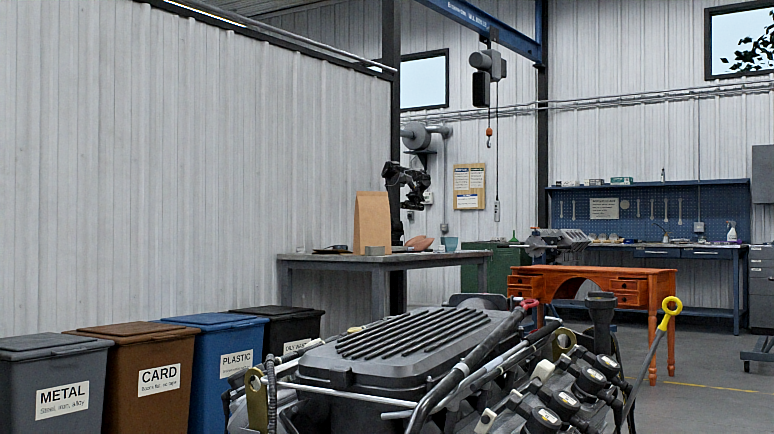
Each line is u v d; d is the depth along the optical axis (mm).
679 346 6519
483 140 9516
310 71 4315
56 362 2490
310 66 4315
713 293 7971
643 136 8385
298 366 1232
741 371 5356
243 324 3178
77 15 3030
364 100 4776
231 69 3747
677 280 8176
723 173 7933
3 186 2771
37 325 2861
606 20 8660
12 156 2795
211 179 3655
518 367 1406
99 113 3122
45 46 2918
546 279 5322
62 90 2978
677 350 6299
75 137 3018
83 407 2587
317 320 3674
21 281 2828
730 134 7901
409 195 4233
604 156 8643
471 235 9591
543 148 8945
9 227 2783
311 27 11139
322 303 4380
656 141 8325
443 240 4391
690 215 8063
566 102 8915
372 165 4836
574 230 6583
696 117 8093
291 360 1413
